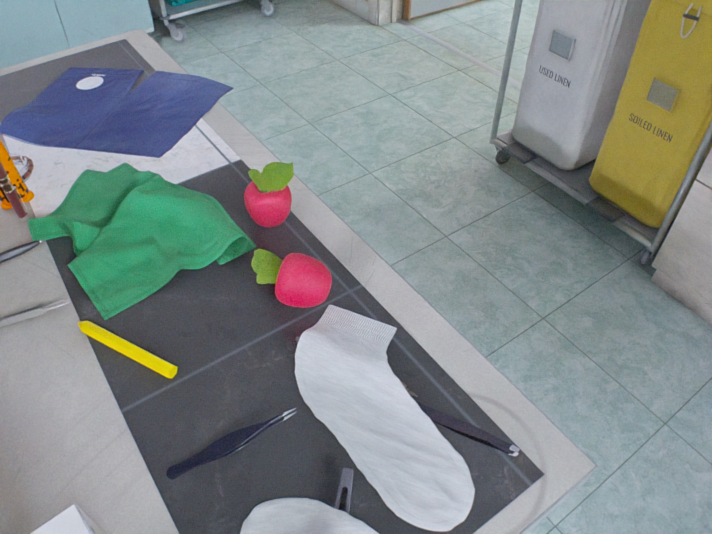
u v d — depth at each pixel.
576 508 1.154
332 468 0.439
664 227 1.491
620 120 1.516
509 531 0.405
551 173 1.785
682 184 1.393
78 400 0.481
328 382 0.488
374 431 0.459
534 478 0.432
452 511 0.412
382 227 1.772
